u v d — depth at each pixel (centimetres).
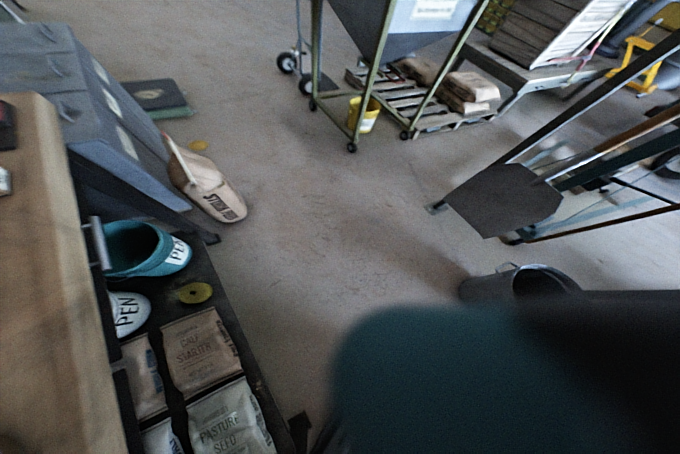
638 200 157.3
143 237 85.1
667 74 304.7
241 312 101.8
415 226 139.2
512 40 183.7
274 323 101.3
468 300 110.6
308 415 86.7
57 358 21.8
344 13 108.2
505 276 90.5
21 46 85.1
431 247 132.9
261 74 202.3
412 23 93.6
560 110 244.2
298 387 90.7
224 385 71.9
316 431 84.6
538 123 223.7
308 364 95.1
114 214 102.0
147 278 84.9
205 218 123.0
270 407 70.6
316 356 97.0
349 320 106.2
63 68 81.9
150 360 70.1
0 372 20.7
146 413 64.1
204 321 75.4
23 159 32.3
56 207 29.9
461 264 129.8
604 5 151.9
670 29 511.6
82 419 19.9
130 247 84.1
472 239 139.9
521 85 183.7
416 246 131.9
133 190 62.6
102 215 99.5
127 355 67.8
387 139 179.0
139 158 89.7
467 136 195.9
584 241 151.6
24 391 20.3
